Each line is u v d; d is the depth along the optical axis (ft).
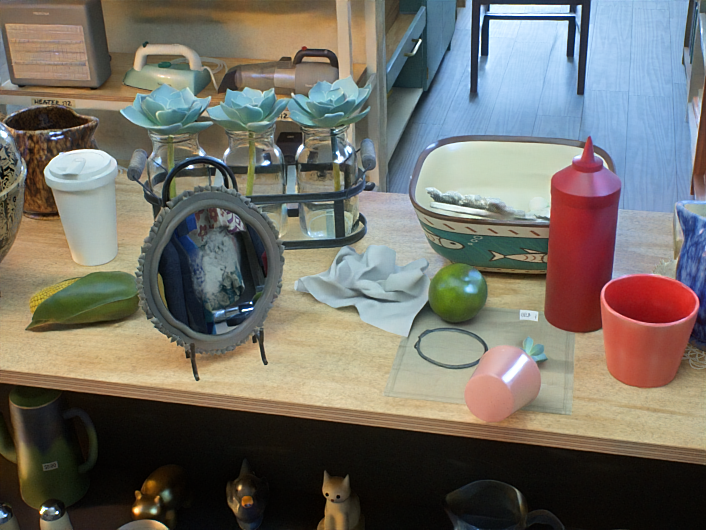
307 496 5.507
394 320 4.512
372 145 5.092
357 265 4.756
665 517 5.101
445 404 4.061
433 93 15.737
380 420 4.055
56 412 5.283
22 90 11.512
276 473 5.509
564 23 18.254
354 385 4.181
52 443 5.319
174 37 12.319
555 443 3.929
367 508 5.418
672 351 3.993
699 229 4.100
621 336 3.995
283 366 4.304
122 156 13.229
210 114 4.976
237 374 4.268
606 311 4.015
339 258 4.784
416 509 5.400
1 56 17.736
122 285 4.537
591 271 4.292
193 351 4.197
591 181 4.150
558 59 16.777
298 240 5.088
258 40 12.112
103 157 4.913
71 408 5.302
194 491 5.455
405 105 14.431
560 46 17.282
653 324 3.904
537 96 15.507
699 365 4.221
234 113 4.848
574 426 3.927
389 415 4.034
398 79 14.944
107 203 4.905
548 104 15.239
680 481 4.984
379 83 12.040
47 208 5.364
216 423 5.436
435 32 15.261
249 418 5.373
